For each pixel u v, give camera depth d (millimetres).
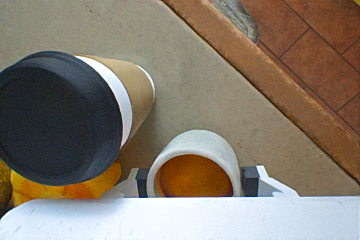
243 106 205
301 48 997
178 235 118
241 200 138
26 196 227
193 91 210
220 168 175
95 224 128
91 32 215
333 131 195
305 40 987
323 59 991
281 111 210
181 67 207
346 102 1015
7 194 225
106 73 133
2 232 126
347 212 125
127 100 141
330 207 129
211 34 195
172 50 205
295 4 963
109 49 215
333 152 200
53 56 119
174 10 198
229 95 205
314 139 201
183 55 204
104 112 117
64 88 114
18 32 228
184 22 199
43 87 116
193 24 197
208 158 175
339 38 962
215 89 206
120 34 210
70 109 116
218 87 205
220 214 129
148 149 232
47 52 122
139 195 183
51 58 118
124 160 240
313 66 1004
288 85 193
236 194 162
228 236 116
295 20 977
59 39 222
